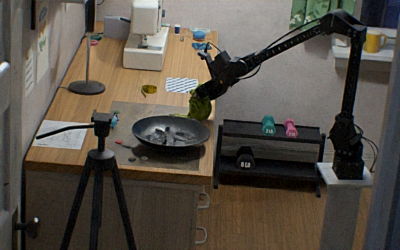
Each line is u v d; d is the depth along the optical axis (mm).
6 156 2241
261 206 4650
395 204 1357
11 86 2197
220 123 4941
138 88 3879
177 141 3377
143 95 3808
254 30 4754
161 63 4074
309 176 4774
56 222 3263
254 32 4758
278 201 4716
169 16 4741
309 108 4896
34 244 3296
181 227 3255
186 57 4304
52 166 3162
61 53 3932
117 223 3257
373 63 4779
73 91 3770
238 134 4702
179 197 3214
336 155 3332
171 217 3242
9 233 2326
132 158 3225
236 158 4934
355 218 3397
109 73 4021
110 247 3292
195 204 3223
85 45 4351
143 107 3684
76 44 4372
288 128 4717
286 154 4977
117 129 3460
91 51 4277
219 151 4818
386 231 1386
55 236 3283
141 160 3225
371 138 4946
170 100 3780
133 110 3646
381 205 1422
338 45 4748
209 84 3519
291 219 4547
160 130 3429
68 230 2939
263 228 4441
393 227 1368
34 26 3185
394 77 1348
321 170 3379
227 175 4951
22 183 3278
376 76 4822
